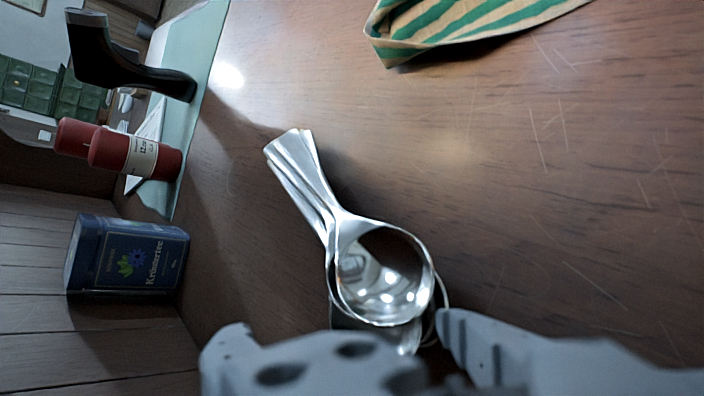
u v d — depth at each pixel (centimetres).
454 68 22.5
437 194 21.7
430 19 23.5
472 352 9.4
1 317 37.1
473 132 20.7
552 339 15.9
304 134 29.6
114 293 49.1
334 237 20.2
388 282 17.7
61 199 88.3
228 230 42.2
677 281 13.3
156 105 82.3
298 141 27.2
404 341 17.6
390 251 18.2
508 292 17.6
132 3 559.0
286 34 40.6
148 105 89.1
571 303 15.6
